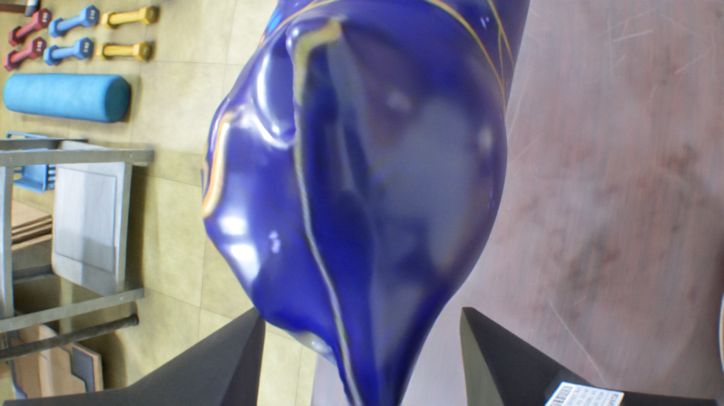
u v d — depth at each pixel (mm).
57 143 1568
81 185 1525
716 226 291
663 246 308
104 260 1502
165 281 1538
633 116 310
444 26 122
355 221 98
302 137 89
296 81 83
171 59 1479
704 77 287
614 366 324
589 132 323
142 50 1480
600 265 326
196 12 1435
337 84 82
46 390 1715
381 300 103
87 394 88
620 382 323
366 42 87
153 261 1552
